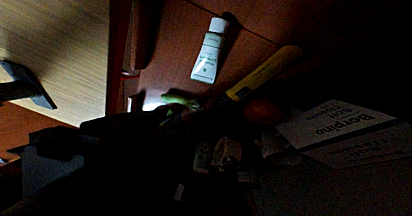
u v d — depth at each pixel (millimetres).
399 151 127
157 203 51
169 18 174
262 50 180
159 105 305
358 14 73
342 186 268
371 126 113
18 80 279
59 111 363
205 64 193
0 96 247
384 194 217
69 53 214
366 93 195
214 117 298
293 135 173
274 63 159
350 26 84
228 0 117
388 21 69
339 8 74
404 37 75
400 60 97
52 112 376
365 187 240
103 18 165
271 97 231
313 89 206
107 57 206
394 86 146
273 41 169
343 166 163
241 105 257
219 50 171
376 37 84
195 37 185
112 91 286
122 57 236
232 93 197
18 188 2275
